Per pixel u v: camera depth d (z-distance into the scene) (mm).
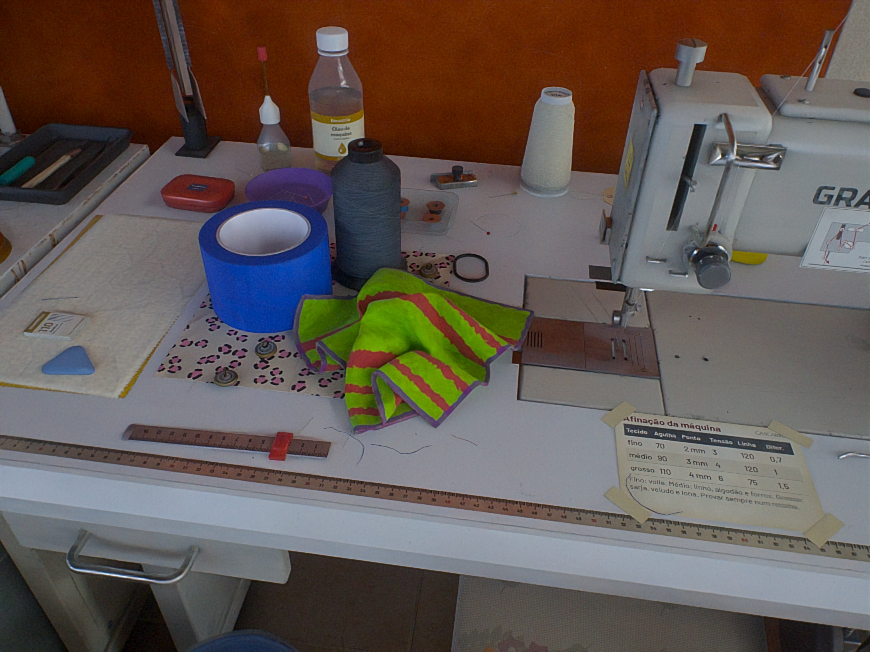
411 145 1049
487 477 500
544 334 629
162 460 504
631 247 517
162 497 487
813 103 456
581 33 919
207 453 510
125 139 881
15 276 693
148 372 576
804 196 476
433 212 781
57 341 601
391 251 661
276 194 796
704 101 456
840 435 544
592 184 862
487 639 657
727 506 486
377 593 1256
